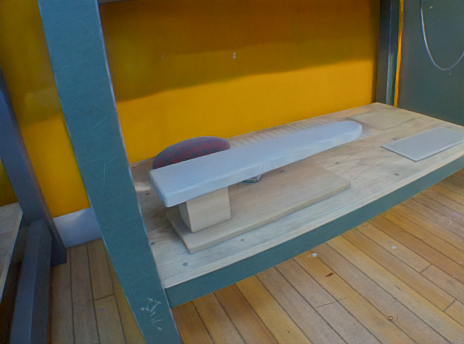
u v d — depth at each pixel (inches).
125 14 30.72
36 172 32.33
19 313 19.19
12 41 26.58
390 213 37.59
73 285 30.74
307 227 22.46
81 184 35.34
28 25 26.75
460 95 43.52
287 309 26.47
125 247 15.87
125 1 30.19
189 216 20.92
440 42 43.90
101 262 34.09
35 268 23.68
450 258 28.87
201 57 36.42
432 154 30.31
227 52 37.61
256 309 26.85
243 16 36.69
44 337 19.75
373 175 27.79
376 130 38.35
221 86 38.98
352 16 43.91
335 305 26.13
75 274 32.33
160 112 36.72
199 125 39.62
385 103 49.25
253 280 30.21
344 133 25.14
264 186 26.63
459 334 21.09
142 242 16.23
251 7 36.66
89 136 13.07
